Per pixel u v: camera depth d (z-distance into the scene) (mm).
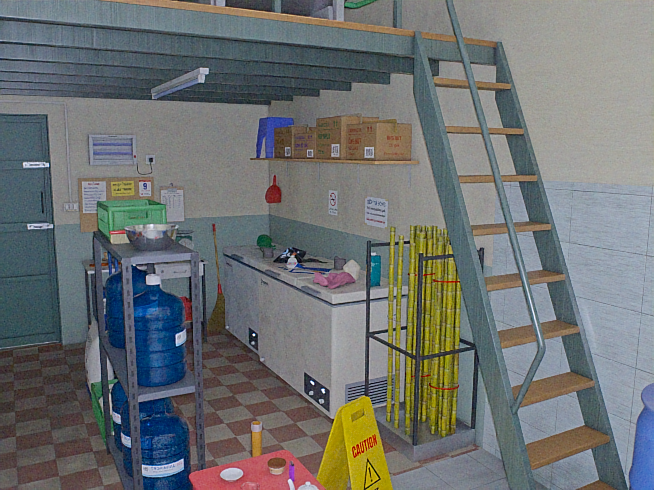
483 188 3326
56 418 3823
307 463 3302
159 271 5112
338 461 2784
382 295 3778
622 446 2644
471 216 3429
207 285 5871
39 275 5223
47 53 3026
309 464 3291
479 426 3487
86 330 5371
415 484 3093
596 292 2718
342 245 4790
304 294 3960
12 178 5038
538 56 2916
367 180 4391
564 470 2946
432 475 3180
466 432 3479
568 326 2755
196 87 4457
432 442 3358
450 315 3417
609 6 2550
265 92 4725
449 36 2950
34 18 2073
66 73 3549
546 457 2462
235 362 4898
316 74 3774
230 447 3476
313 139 4441
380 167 4227
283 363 4359
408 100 3881
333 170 4836
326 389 3762
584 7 2662
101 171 5246
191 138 5592
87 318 5361
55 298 5294
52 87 4450
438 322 3456
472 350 3499
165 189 5527
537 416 3084
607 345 2683
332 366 3686
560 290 2841
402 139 3791
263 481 2285
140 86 4262
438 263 3406
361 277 4110
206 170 5705
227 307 5550
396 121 3725
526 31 2970
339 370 3700
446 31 3503
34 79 3927
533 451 2513
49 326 5347
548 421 3020
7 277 5115
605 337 2690
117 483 3076
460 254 2658
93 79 4104
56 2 2099
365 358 3704
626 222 2558
